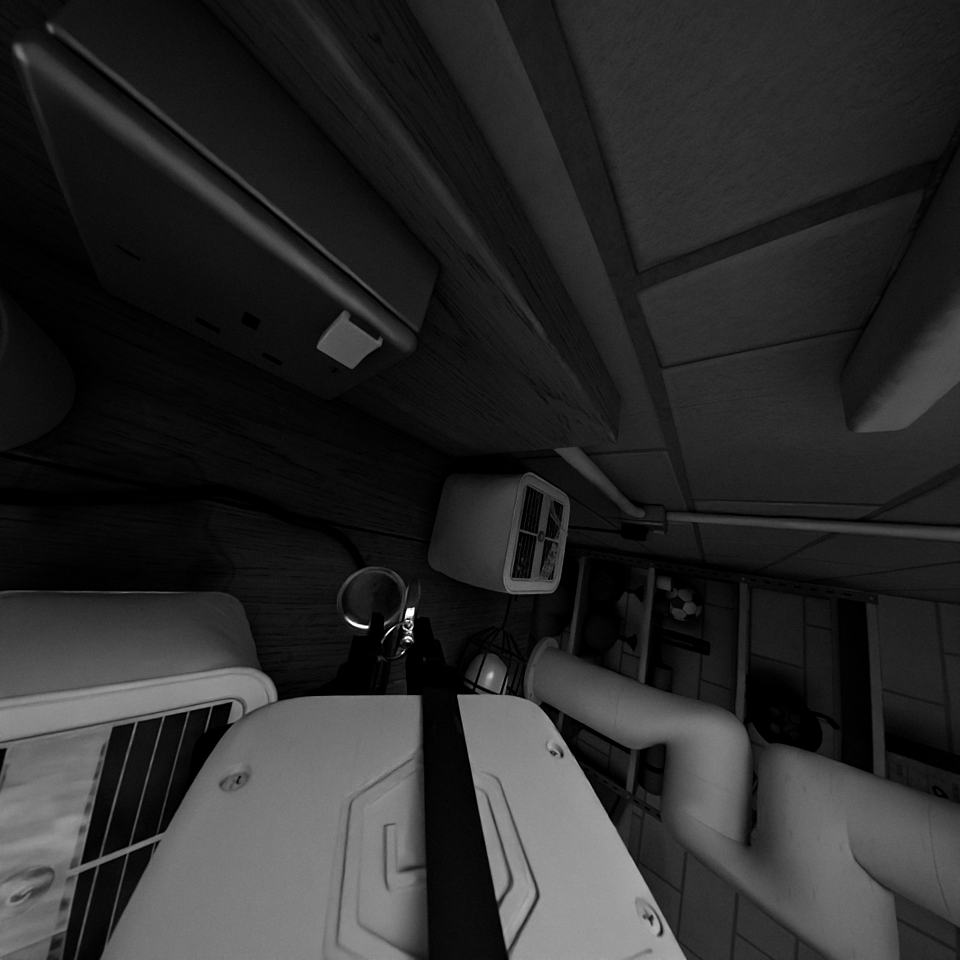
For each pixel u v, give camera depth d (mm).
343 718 72
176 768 94
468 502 295
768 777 273
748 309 138
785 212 98
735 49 67
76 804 76
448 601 347
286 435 214
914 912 912
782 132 80
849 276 112
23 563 123
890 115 70
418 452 311
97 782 80
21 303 121
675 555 1367
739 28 64
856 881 201
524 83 83
